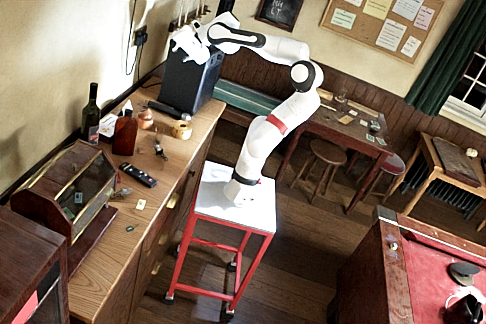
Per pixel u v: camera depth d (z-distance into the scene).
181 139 1.787
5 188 1.186
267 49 1.476
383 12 3.049
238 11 3.347
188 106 1.954
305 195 3.293
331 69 3.432
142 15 1.776
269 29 3.375
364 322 1.610
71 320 1.027
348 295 1.929
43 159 1.368
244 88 3.565
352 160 3.664
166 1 2.006
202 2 2.716
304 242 2.810
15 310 0.447
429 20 2.985
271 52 1.479
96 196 1.046
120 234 1.235
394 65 3.282
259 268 2.480
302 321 2.229
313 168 3.691
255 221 1.682
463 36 2.931
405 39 3.125
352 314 1.775
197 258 2.394
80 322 1.018
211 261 2.409
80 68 1.405
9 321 0.437
